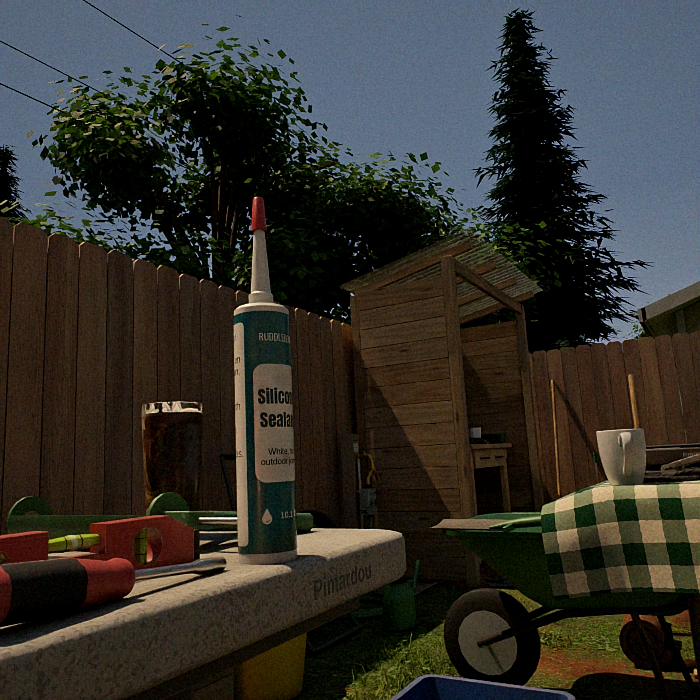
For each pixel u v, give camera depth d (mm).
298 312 4014
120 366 2738
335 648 2745
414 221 12744
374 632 2965
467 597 2208
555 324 24132
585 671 2304
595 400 5976
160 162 11445
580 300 24291
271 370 524
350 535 652
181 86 10870
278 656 2143
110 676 333
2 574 315
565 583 1086
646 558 1036
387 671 2407
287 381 534
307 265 11457
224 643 408
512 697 1433
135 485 2721
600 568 1071
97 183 10773
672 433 5610
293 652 2184
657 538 1029
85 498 2501
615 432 1142
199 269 10275
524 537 1871
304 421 3909
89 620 338
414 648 2689
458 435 3964
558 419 6126
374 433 4269
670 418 5633
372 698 2156
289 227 12549
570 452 6031
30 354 2380
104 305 2706
